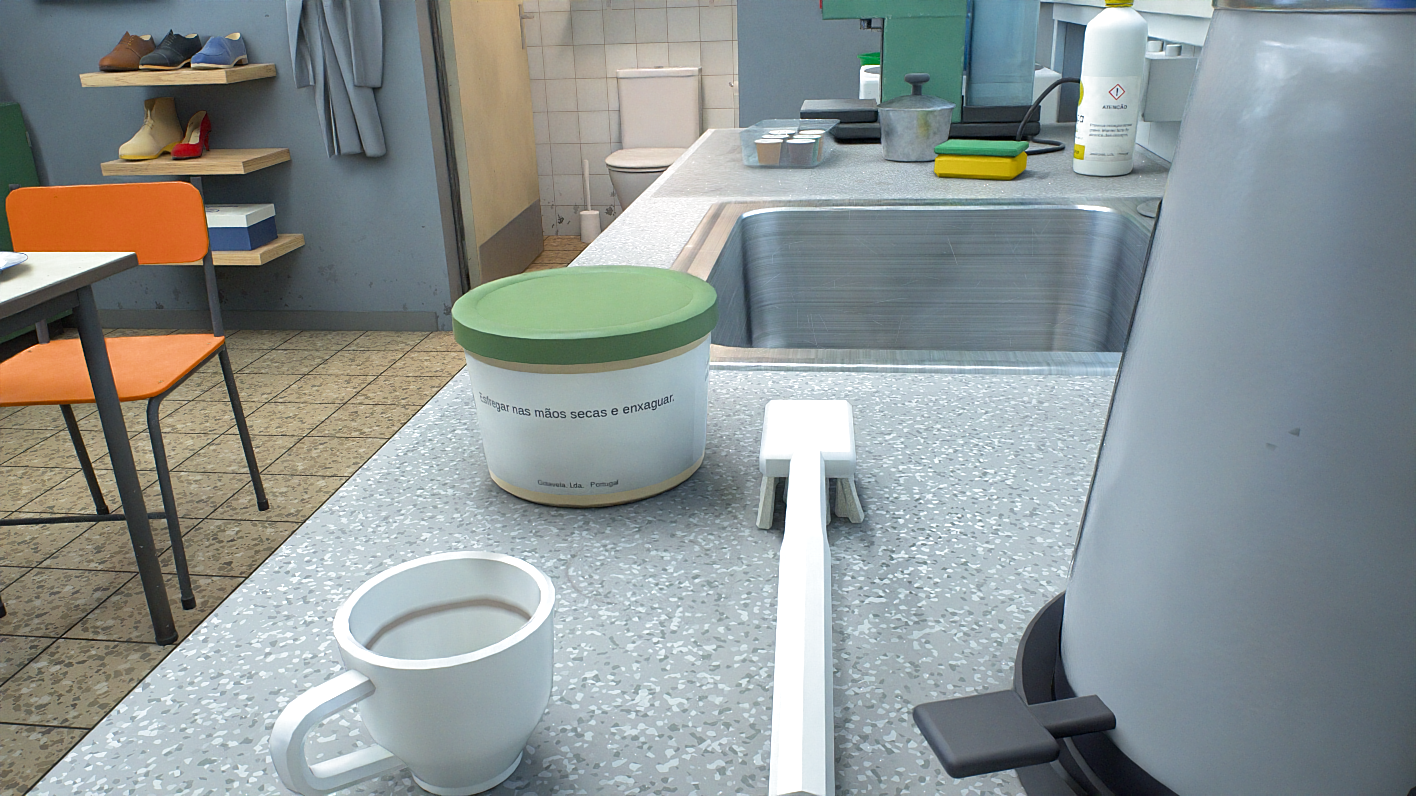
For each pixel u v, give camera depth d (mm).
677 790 311
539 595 314
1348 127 206
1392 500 211
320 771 280
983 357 649
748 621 392
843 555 435
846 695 349
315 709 272
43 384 2087
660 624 392
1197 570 245
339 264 3849
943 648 372
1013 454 521
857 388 614
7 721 1830
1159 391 255
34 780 1687
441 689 281
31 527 2517
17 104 3720
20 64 3742
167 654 2003
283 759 269
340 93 3512
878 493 487
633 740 332
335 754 331
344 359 3618
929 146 1358
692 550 443
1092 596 284
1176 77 1219
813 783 287
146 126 3580
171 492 2082
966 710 276
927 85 1495
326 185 3747
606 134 5136
